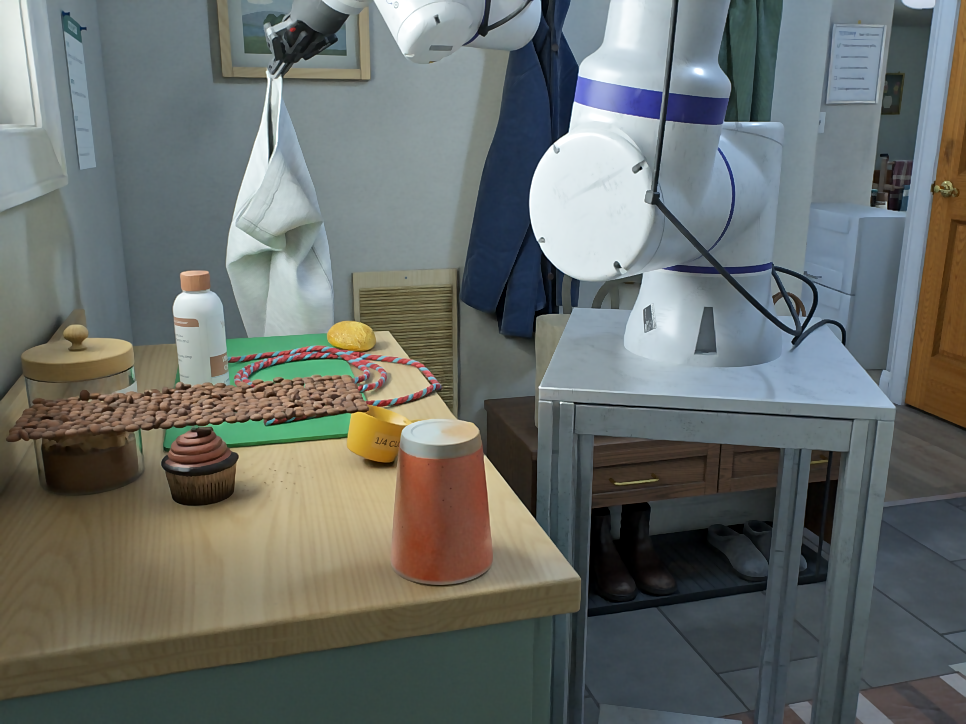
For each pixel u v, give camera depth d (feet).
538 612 2.153
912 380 12.631
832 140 16.342
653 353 3.595
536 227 3.136
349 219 7.202
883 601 7.612
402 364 4.046
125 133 6.597
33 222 3.795
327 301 4.609
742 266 3.469
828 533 8.260
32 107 3.958
